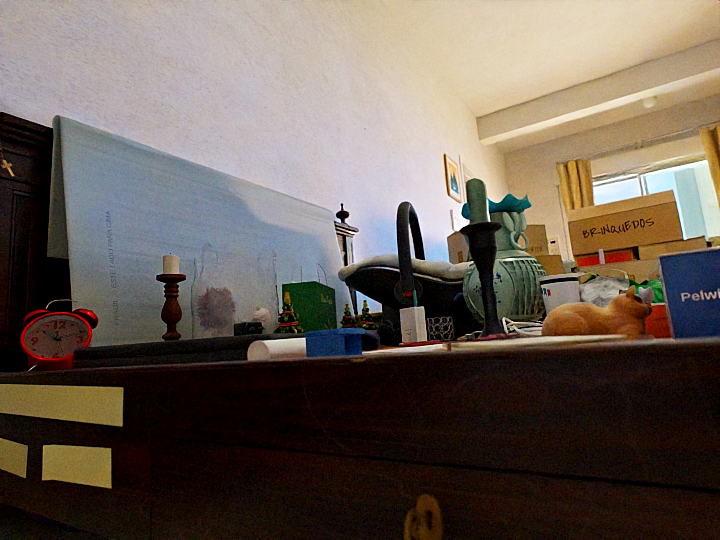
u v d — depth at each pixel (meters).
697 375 0.246
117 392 0.555
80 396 0.603
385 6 3.429
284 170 2.051
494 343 0.395
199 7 1.742
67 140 1.097
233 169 1.771
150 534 0.494
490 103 5.123
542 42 4.083
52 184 1.089
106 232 1.116
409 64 3.700
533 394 0.292
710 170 5.032
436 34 3.867
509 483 0.294
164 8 1.594
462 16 3.668
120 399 0.550
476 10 3.611
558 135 6.133
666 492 0.249
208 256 1.392
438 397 0.327
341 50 2.704
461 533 0.308
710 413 0.242
